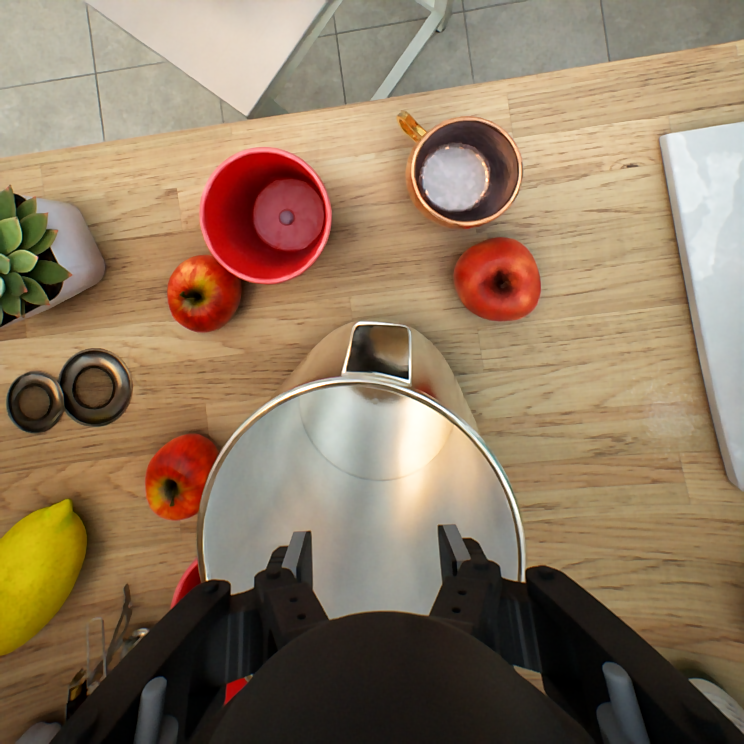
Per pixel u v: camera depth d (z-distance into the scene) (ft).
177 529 1.749
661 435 1.615
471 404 1.668
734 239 1.548
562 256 1.648
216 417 1.743
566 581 0.540
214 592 0.550
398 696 0.261
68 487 1.786
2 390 1.812
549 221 1.653
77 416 1.783
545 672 0.526
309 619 0.457
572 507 1.636
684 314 1.614
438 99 1.690
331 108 1.722
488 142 1.598
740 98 1.608
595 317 1.637
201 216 1.433
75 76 4.972
